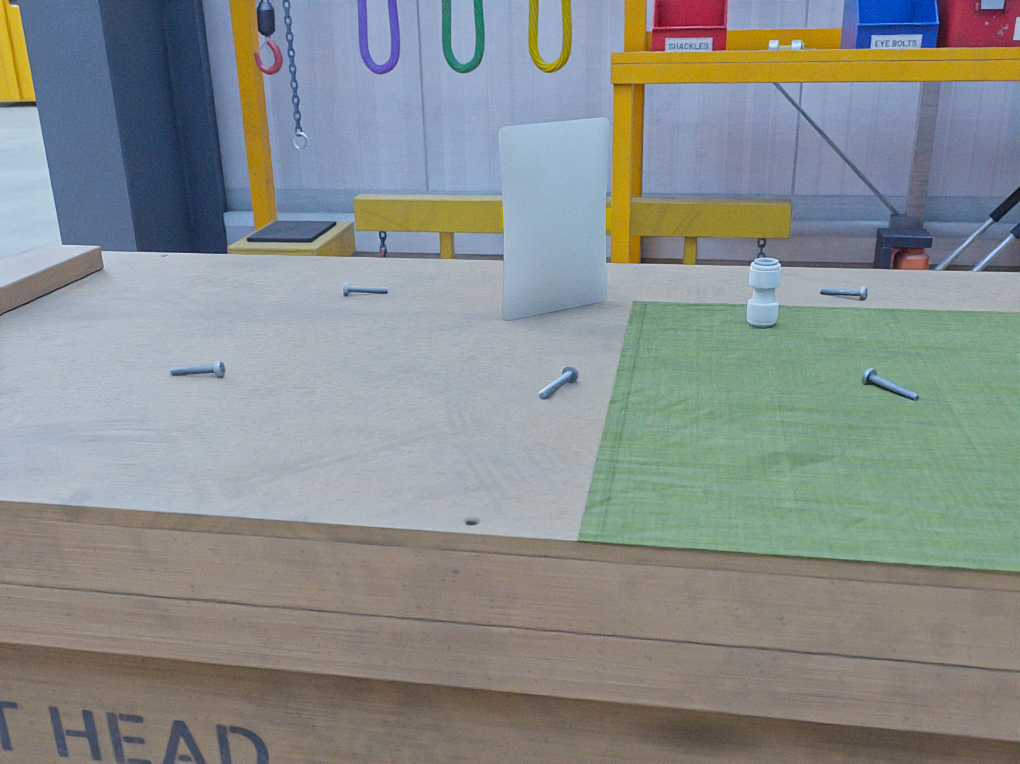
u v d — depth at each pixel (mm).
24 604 474
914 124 2566
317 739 498
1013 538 403
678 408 536
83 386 589
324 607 444
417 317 704
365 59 2353
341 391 573
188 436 517
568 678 434
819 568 395
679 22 2250
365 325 689
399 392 570
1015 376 571
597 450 491
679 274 798
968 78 1946
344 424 528
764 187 2686
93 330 691
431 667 445
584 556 412
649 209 2296
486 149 2780
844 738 444
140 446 507
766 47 2354
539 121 2728
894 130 2580
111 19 2358
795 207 2686
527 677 438
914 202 2518
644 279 786
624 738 465
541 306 702
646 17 2374
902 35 1966
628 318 692
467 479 464
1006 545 398
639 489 449
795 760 453
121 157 2267
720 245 2561
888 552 394
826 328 659
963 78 1947
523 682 439
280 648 456
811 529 413
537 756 477
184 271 840
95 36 2179
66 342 668
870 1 2168
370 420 532
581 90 2681
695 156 2689
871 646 403
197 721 507
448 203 2374
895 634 399
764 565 399
